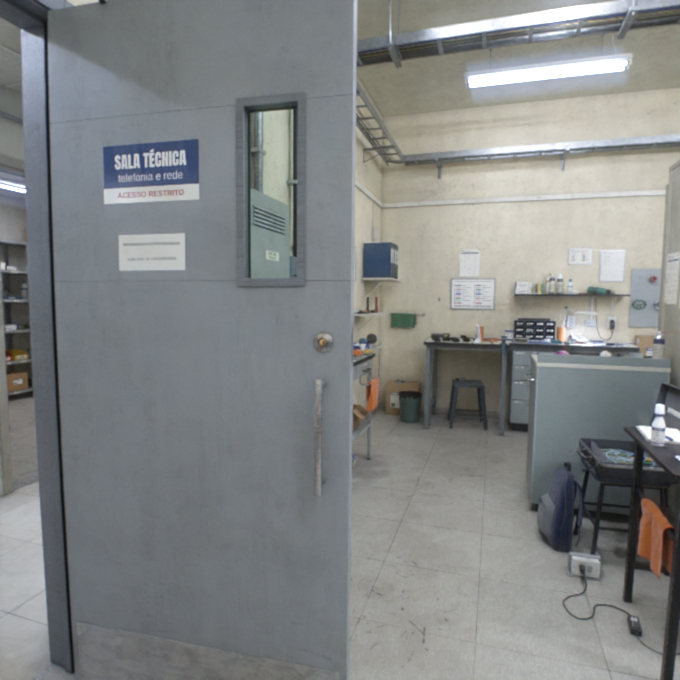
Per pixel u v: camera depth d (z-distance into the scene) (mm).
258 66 1219
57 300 1412
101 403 1407
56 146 1370
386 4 3290
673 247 2738
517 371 4585
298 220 1225
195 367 1328
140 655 1452
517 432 4651
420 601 2004
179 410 1351
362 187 4586
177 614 1410
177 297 1323
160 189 1307
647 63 4024
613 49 3816
